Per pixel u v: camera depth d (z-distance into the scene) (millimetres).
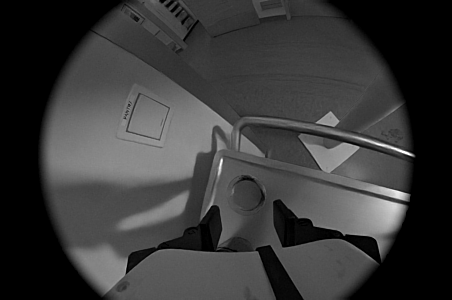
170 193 226
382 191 78
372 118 249
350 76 689
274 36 1149
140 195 167
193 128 245
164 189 211
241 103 1273
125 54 92
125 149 135
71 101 59
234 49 1457
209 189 211
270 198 171
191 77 200
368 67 555
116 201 130
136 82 122
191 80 203
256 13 1083
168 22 1748
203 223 78
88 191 93
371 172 579
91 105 82
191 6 1050
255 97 1199
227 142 384
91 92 77
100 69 75
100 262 91
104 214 112
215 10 1134
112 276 103
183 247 54
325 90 839
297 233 53
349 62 676
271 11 1005
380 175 525
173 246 60
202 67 1735
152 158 178
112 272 106
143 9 993
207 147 302
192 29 2447
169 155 208
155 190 193
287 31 1054
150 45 113
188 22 2210
